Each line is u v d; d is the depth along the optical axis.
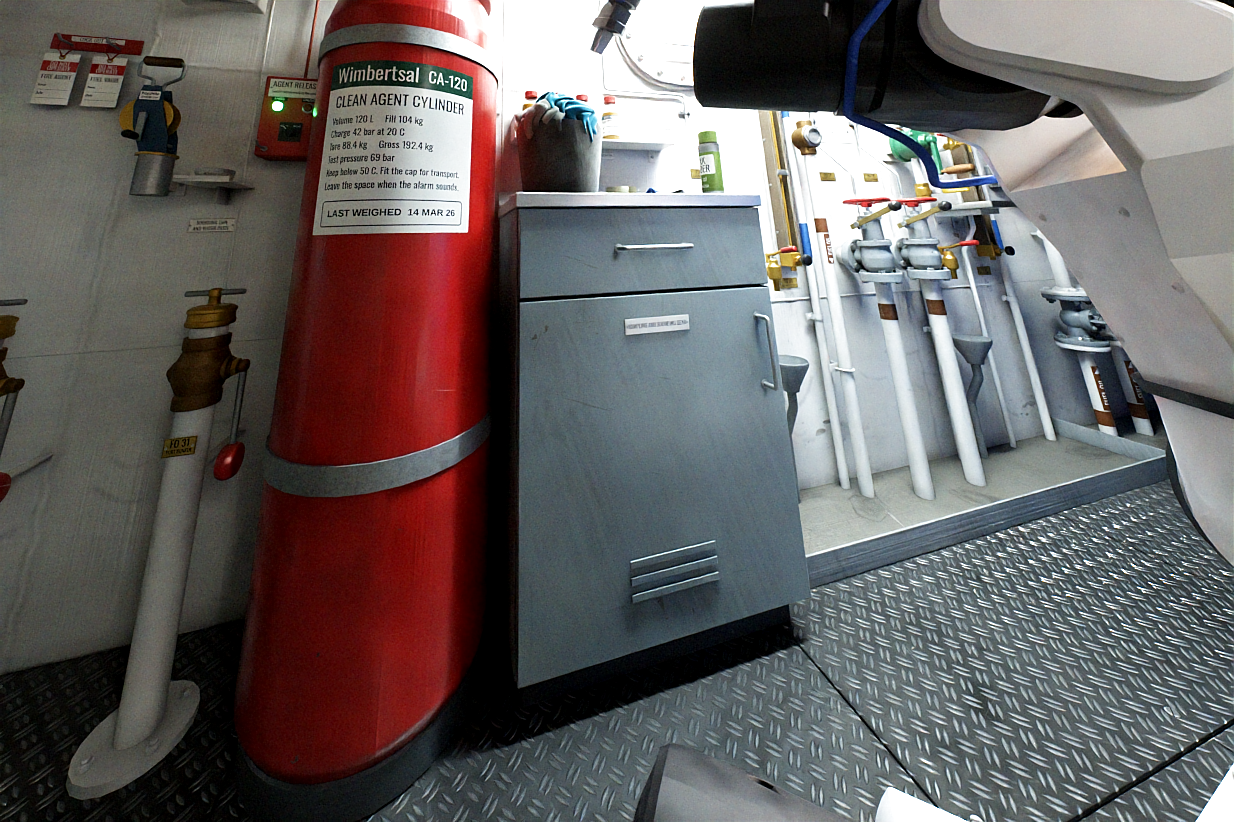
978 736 0.637
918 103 0.315
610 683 0.726
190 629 0.849
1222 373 0.228
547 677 0.670
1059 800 0.563
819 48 0.335
